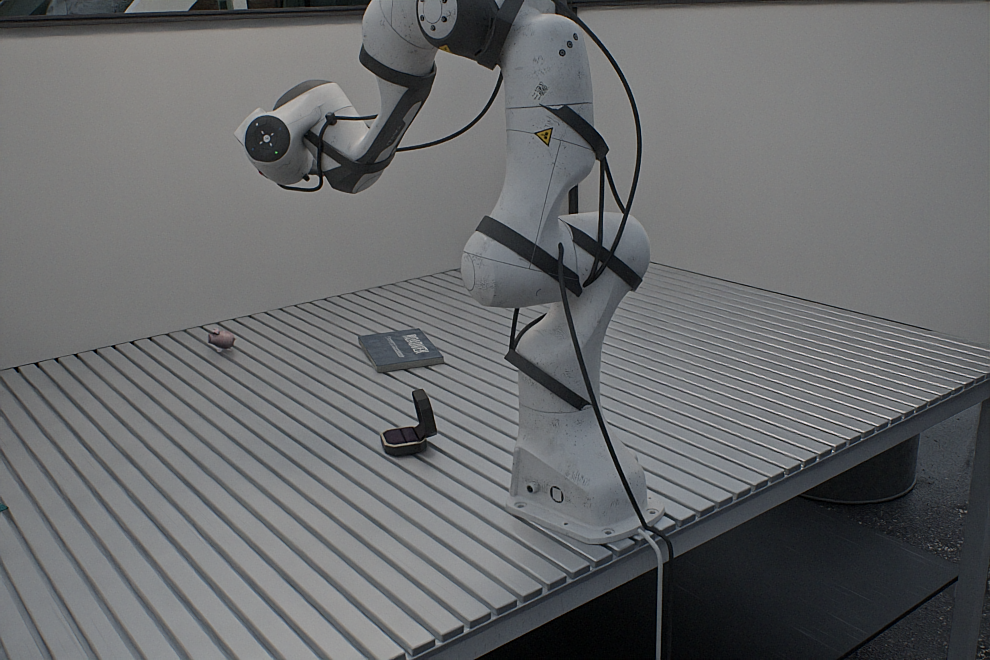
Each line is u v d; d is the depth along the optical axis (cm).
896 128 192.5
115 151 195.0
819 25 201.0
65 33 184.5
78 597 115.0
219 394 175.3
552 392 125.2
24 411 173.9
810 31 203.0
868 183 200.0
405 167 237.3
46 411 170.4
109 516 133.5
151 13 191.2
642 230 125.9
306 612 110.6
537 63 115.5
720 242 234.5
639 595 194.9
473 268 119.4
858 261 205.8
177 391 177.4
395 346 192.6
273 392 175.4
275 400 171.7
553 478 127.1
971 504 191.9
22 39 180.3
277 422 162.4
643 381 174.6
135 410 172.6
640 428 155.4
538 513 128.5
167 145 201.0
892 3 187.6
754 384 172.0
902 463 273.6
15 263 188.5
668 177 243.3
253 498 137.2
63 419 168.2
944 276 191.3
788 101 210.9
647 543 124.6
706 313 211.3
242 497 137.5
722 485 136.3
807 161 210.4
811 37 203.1
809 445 147.5
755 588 195.9
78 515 136.2
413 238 243.6
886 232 199.2
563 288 116.3
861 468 270.1
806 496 277.3
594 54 254.5
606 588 123.0
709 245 237.5
